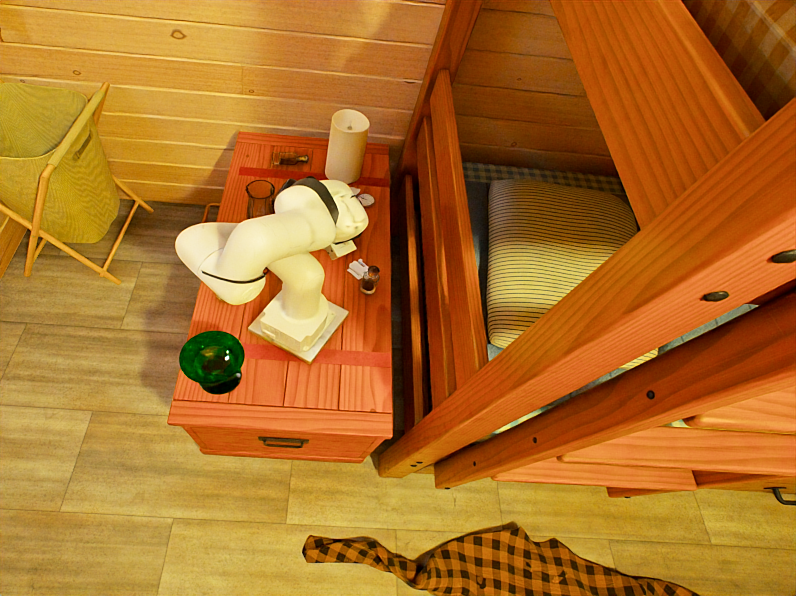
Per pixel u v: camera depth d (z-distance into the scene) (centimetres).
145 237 188.3
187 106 153.2
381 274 128.6
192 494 138.9
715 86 35.9
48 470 139.3
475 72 137.6
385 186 146.8
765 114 39.7
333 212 85.2
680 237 34.9
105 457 142.6
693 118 37.5
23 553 127.7
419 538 137.3
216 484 141.0
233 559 130.8
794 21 36.6
